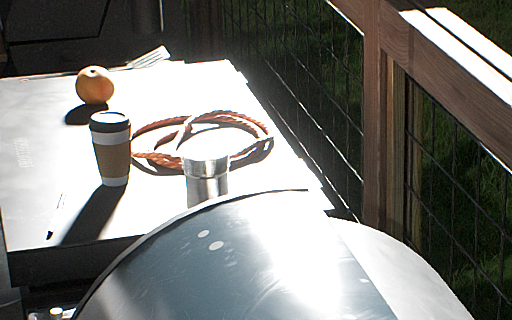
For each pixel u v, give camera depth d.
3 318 1.870
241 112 2.270
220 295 1.232
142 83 2.457
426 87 2.056
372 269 1.327
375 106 2.323
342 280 1.223
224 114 2.268
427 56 2.032
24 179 2.047
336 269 1.243
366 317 1.159
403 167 2.339
